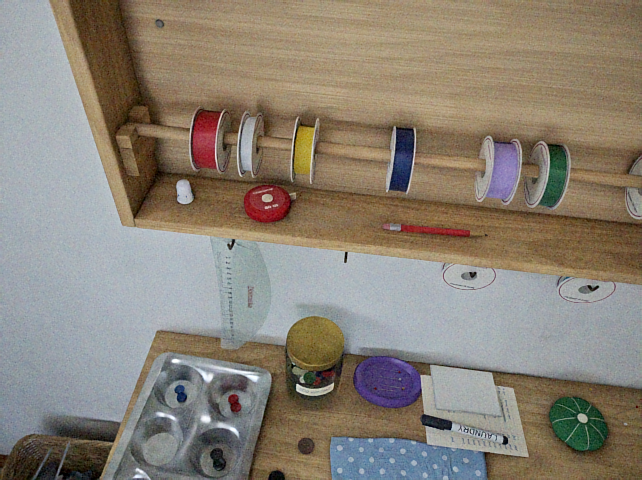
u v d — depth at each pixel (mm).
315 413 778
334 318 790
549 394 815
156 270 755
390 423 773
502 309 730
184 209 567
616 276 535
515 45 456
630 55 451
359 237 550
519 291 699
